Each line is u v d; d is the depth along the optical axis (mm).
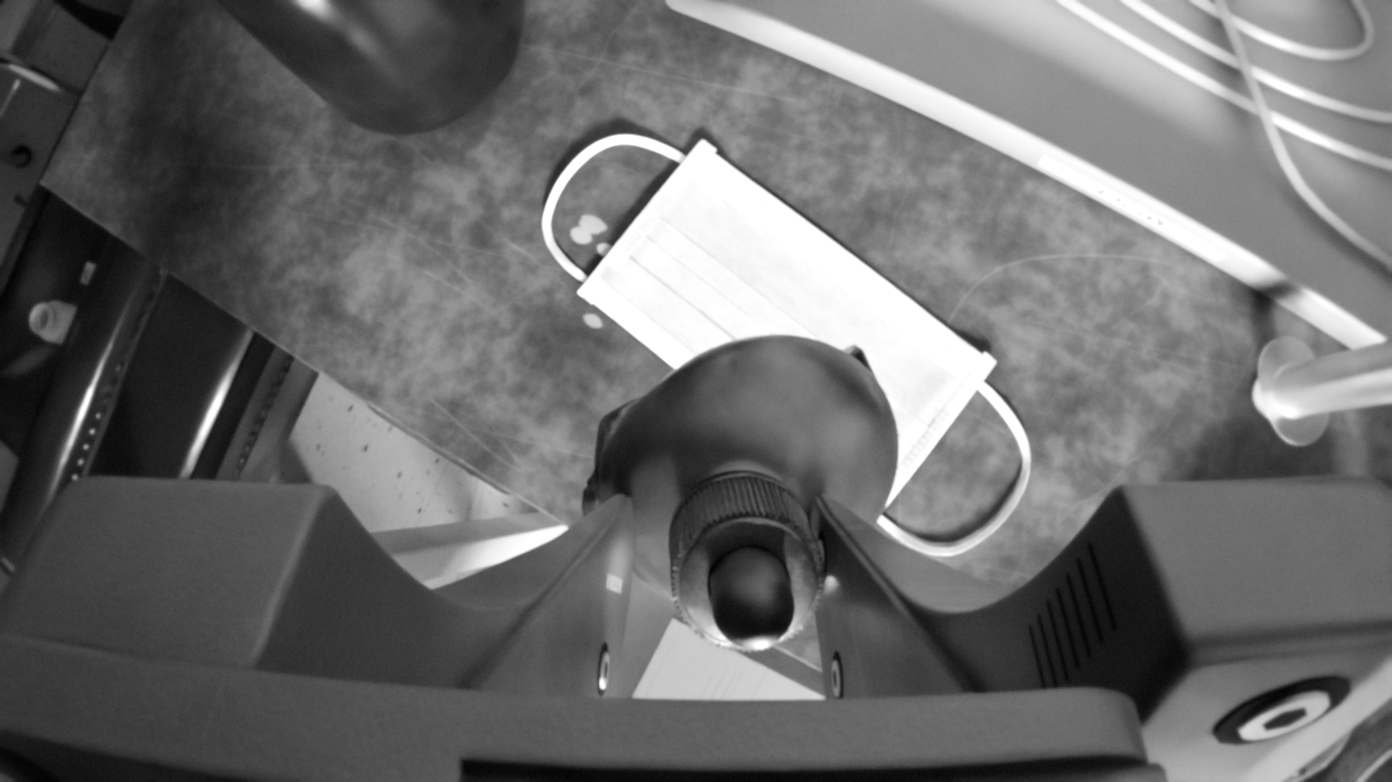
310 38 235
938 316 278
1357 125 248
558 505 298
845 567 115
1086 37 272
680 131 301
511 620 79
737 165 296
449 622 62
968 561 269
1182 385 259
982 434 272
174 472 907
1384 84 247
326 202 328
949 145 282
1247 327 256
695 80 302
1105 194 259
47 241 962
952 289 278
